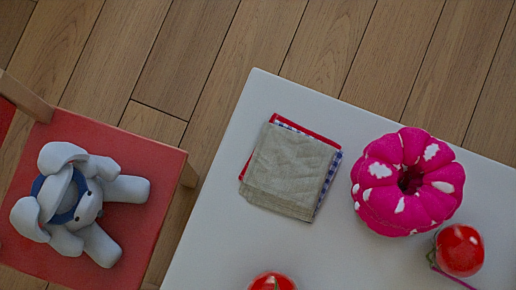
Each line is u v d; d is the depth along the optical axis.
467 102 1.544
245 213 0.966
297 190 0.956
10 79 1.044
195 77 1.564
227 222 0.964
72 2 1.597
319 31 1.574
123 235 1.216
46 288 1.502
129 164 1.235
